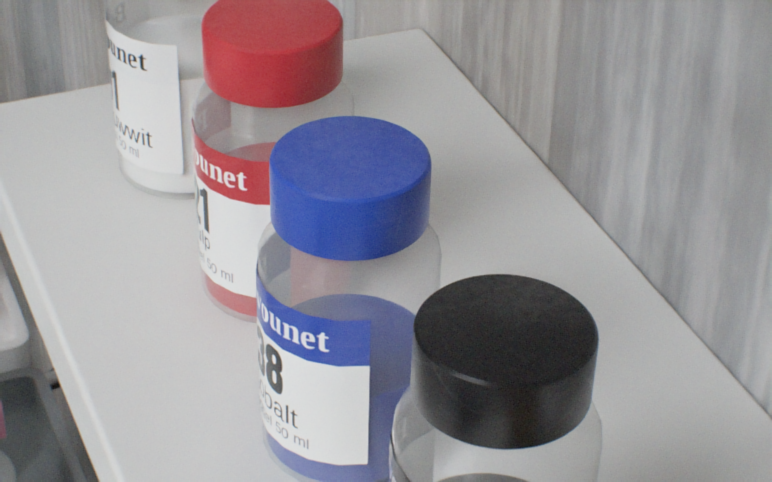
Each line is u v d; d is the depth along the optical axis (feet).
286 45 1.242
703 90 1.297
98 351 1.347
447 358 0.949
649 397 1.315
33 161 1.573
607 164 1.475
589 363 0.955
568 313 0.985
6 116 1.639
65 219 1.497
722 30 1.252
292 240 1.114
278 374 1.177
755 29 1.210
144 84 1.454
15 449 3.388
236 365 1.336
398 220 1.099
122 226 1.490
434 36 1.785
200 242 1.371
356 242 1.097
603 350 1.362
